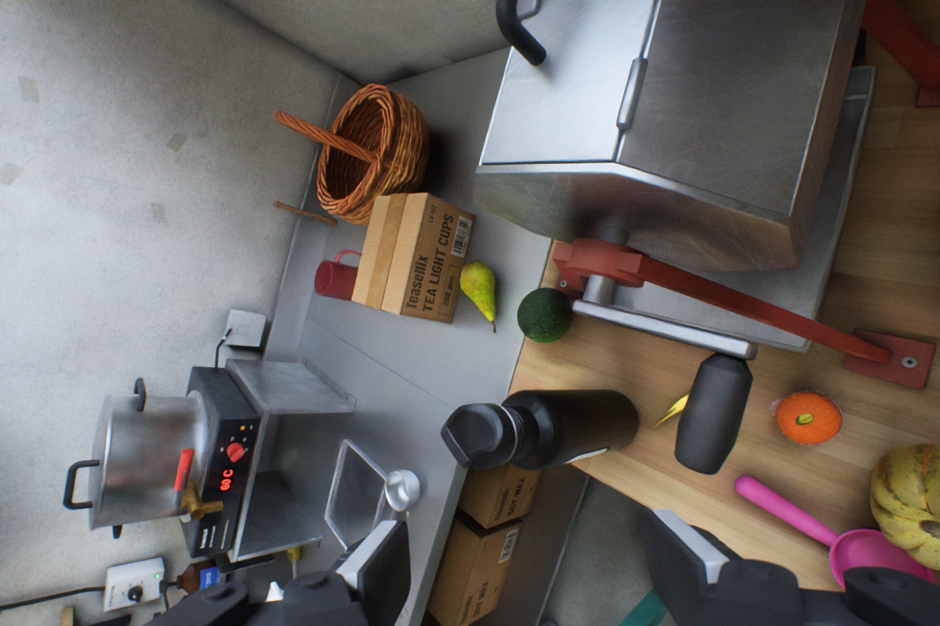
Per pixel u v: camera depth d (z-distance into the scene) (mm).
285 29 882
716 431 196
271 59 922
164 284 883
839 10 160
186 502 653
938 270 311
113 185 779
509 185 229
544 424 336
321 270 910
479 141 740
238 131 914
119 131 765
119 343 847
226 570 960
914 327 317
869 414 328
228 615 69
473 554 1147
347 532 826
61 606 862
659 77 163
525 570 1259
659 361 463
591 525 1354
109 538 907
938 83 313
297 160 1022
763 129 164
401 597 106
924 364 305
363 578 84
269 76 929
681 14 162
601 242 244
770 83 163
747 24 162
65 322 774
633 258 233
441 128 827
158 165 824
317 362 1034
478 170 222
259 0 787
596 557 1322
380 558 95
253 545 808
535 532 1259
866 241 347
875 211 346
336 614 58
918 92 330
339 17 785
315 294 1103
